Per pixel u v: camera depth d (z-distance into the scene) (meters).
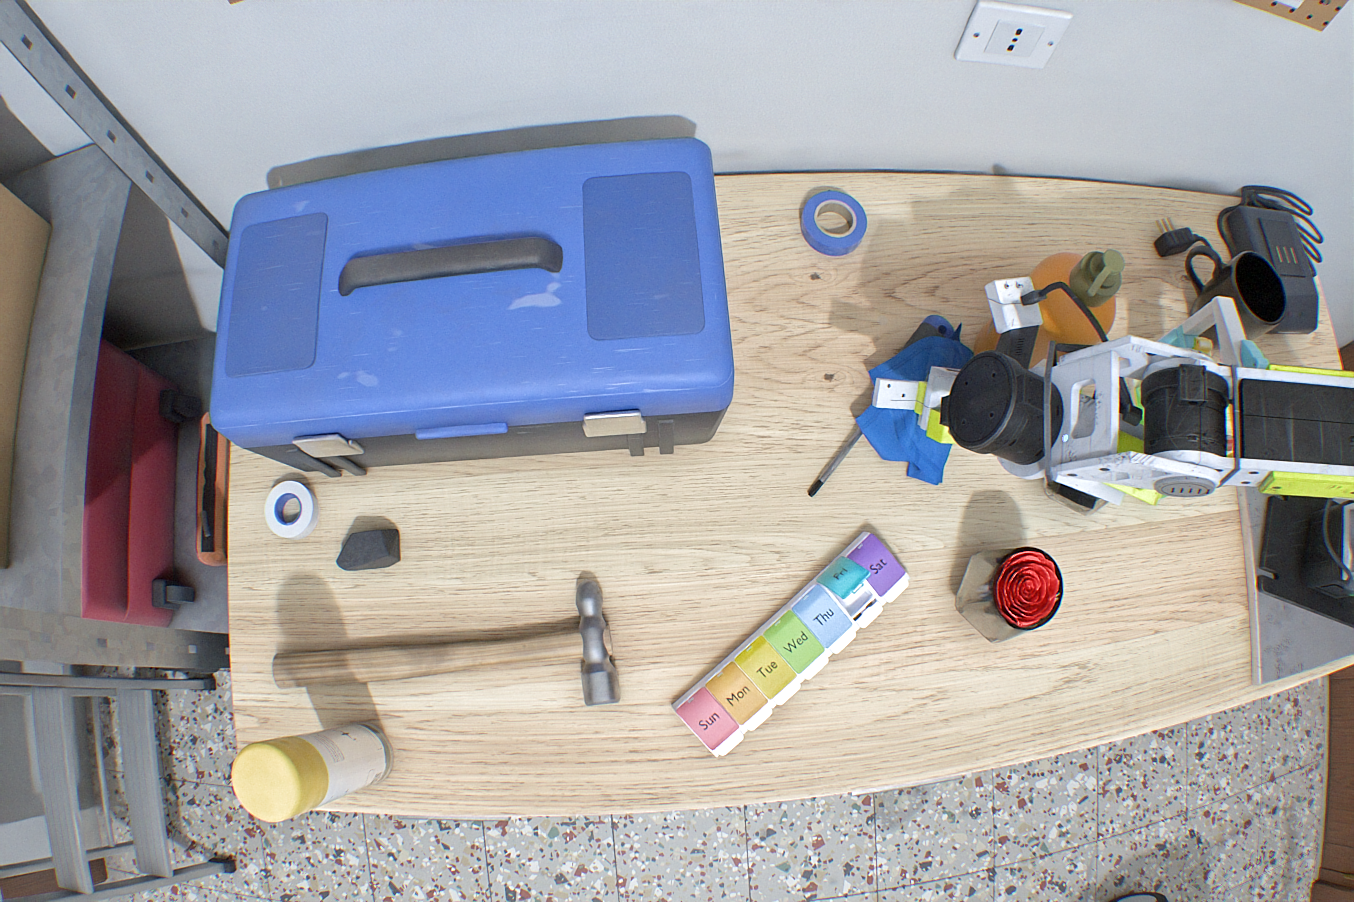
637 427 0.626
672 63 0.644
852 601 0.708
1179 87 0.641
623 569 0.718
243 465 0.737
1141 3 0.532
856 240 0.766
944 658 0.700
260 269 0.586
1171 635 0.701
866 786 0.676
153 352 1.039
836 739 0.685
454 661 0.677
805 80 0.675
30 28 0.406
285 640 0.701
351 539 0.694
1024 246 0.788
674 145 0.608
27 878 1.117
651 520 0.727
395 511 0.728
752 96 0.697
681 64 0.647
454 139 0.722
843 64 0.652
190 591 0.935
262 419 0.564
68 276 0.547
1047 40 0.590
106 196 0.563
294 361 0.569
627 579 0.716
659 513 0.729
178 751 1.496
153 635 0.618
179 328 1.037
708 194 0.601
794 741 0.685
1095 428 0.450
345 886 1.444
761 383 0.754
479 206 0.597
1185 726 1.510
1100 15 0.557
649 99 0.693
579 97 0.681
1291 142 0.699
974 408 0.486
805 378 0.755
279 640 0.701
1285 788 1.462
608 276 0.582
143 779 1.269
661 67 0.649
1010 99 0.693
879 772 0.678
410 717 0.688
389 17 0.544
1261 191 0.801
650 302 0.577
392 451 0.672
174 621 0.956
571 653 0.681
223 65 0.552
